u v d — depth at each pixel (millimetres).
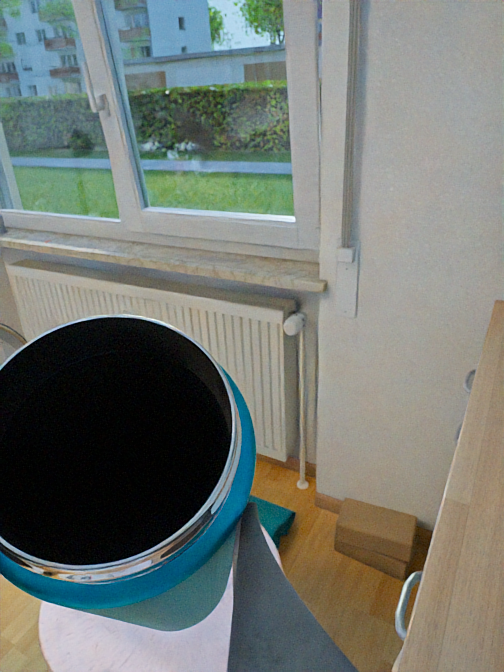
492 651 451
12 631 1388
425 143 1099
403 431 1446
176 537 101
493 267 1138
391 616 1370
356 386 1460
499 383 841
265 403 1699
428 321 1268
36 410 147
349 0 1055
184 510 326
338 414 1536
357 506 1536
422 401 1374
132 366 158
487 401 796
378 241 1244
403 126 1106
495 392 818
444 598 499
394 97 1091
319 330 1441
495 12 946
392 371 1380
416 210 1168
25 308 2154
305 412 1768
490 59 980
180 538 102
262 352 1611
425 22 1006
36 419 149
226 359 1694
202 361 130
